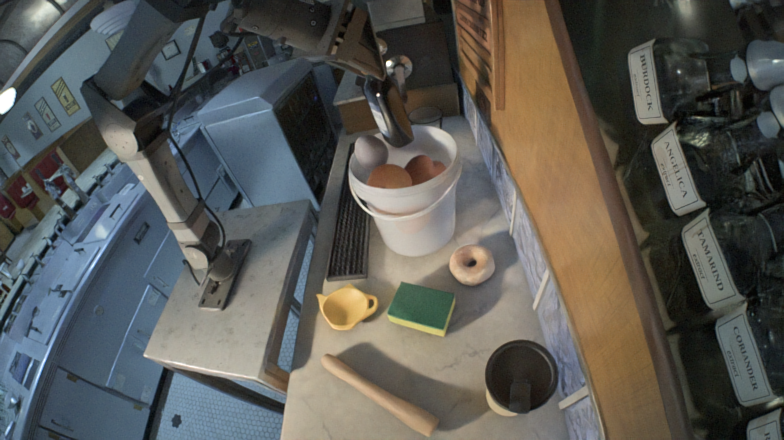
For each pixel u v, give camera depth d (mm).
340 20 288
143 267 1386
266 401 815
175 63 3118
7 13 1294
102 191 1459
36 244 1092
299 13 274
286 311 562
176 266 1648
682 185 144
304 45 310
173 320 534
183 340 495
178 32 2848
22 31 1845
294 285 611
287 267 592
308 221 720
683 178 143
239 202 2543
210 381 610
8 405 451
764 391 71
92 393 857
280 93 1702
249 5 242
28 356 664
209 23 2841
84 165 2985
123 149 330
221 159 1919
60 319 828
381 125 445
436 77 878
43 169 3125
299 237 660
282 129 1716
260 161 1894
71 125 3468
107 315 1083
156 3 220
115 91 278
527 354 312
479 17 421
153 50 270
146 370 1222
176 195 422
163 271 1531
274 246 643
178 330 514
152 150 358
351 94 946
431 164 561
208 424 1186
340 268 604
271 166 1918
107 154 1830
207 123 1712
